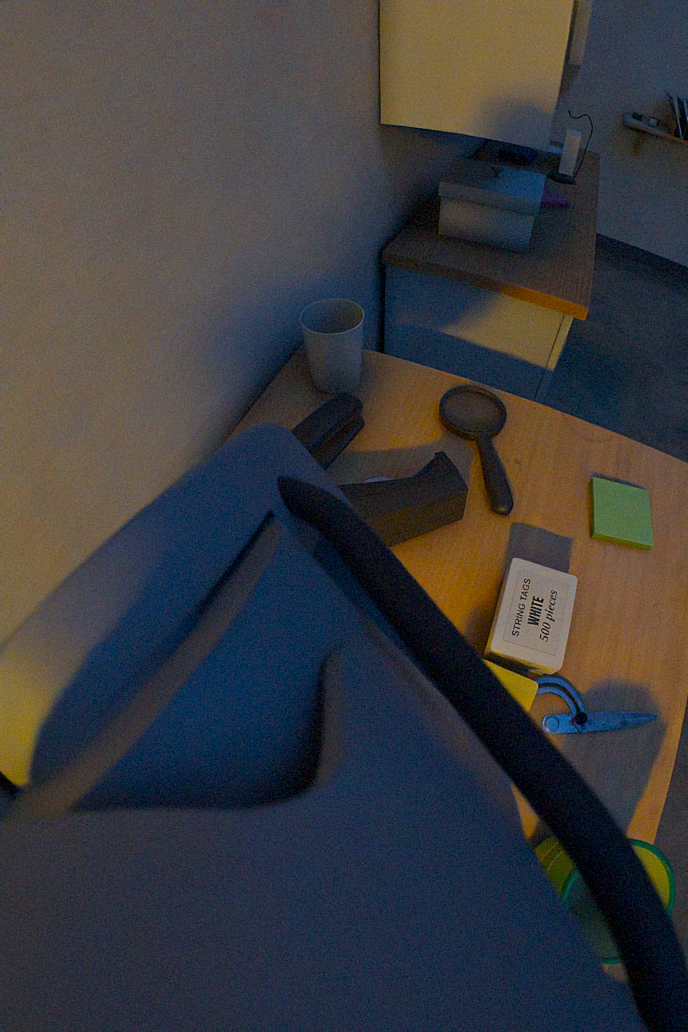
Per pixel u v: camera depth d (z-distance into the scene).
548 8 0.346
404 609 0.053
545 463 0.516
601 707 0.370
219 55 0.281
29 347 0.271
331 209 0.580
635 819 0.311
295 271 0.568
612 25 1.332
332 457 0.522
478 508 0.488
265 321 0.553
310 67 0.387
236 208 0.409
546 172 1.064
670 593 0.422
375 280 0.841
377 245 0.782
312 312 0.540
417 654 0.051
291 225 0.512
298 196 0.496
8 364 0.260
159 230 0.335
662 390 1.751
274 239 0.494
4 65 0.151
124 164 0.269
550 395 1.734
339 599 0.056
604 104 1.705
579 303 0.689
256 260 0.481
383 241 0.800
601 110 1.741
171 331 0.407
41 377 0.291
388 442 0.539
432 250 0.779
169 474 0.491
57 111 0.199
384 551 0.060
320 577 0.055
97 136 0.236
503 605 0.386
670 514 0.472
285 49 0.340
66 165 0.228
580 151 1.232
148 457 0.447
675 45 1.257
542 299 0.713
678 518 0.468
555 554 0.455
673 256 2.203
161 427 0.449
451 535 0.473
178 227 0.353
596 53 1.495
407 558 0.462
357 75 0.471
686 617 0.406
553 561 0.451
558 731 0.361
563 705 0.375
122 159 0.265
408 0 0.401
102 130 0.236
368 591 0.058
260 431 0.083
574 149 0.989
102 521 0.412
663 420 1.658
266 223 0.466
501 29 0.394
